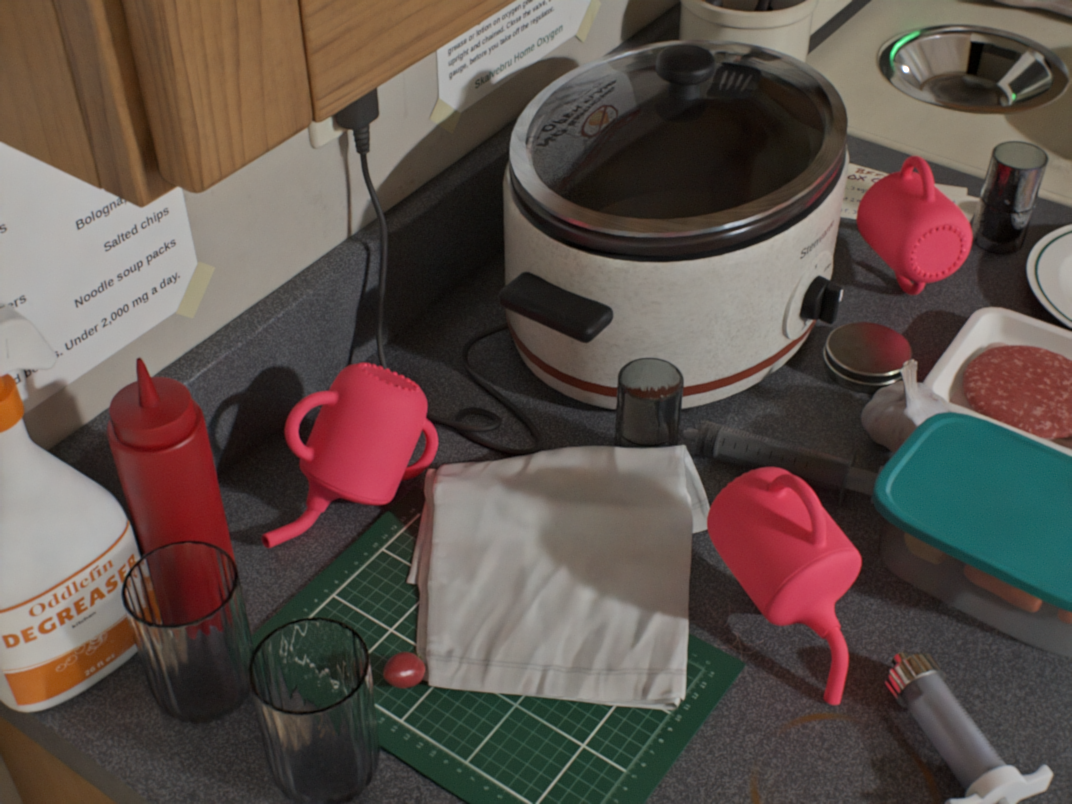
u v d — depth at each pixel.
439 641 0.868
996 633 0.882
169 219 0.873
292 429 0.911
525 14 1.118
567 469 0.963
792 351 1.057
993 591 0.896
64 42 0.409
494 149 1.132
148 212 0.855
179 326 0.922
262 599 0.903
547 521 0.927
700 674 0.855
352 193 1.022
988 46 1.517
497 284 1.159
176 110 0.406
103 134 0.423
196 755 0.815
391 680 0.826
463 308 1.135
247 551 0.935
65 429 0.872
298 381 1.023
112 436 0.785
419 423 0.934
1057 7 1.502
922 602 0.901
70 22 0.399
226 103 0.419
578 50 1.212
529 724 0.827
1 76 0.439
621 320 0.959
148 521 0.815
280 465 0.997
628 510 0.926
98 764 0.811
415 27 0.482
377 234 1.042
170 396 0.788
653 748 0.815
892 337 1.073
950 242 1.077
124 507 0.917
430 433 0.972
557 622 0.880
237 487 0.980
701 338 0.974
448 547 0.924
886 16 1.524
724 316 0.967
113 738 0.824
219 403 0.956
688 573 0.914
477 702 0.839
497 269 1.175
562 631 0.874
